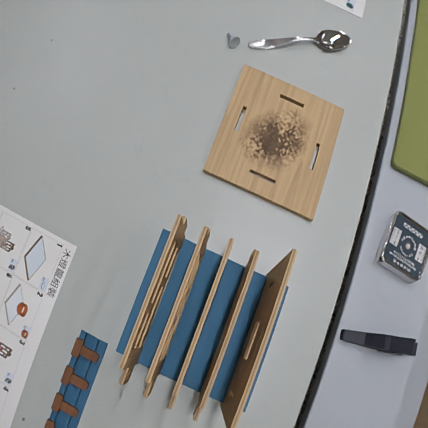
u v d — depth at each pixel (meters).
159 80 0.498
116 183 0.467
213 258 0.422
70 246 0.448
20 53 0.507
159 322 0.406
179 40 0.513
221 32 0.517
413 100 0.499
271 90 0.490
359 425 0.409
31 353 0.419
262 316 0.348
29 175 0.467
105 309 0.434
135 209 0.460
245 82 0.491
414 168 0.477
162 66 0.503
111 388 0.415
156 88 0.496
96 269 0.444
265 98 0.487
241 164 0.467
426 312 0.439
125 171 0.470
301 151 0.472
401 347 0.395
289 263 0.312
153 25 0.518
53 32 0.514
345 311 0.439
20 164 0.470
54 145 0.476
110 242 0.451
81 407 0.407
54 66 0.502
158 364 0.347
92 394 0.412
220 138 0.473
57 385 0.413
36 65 0.502
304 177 0.465
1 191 0.462
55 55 0.506
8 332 0.423
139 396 0.414
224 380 0.394
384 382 0.420
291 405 0.414
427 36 0.527
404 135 0.487
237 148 0.471
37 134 0.479
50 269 0.442
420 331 0.434
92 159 0.473
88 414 0.407
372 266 0.451
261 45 0.511
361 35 0.524
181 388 0.417
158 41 0.512
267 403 0.415
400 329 0.434
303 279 0.446
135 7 0.525
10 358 0.417
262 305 0.376
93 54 0.506
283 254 0.452
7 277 0.438
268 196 0.459
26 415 0.403
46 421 0.391
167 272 0.402
